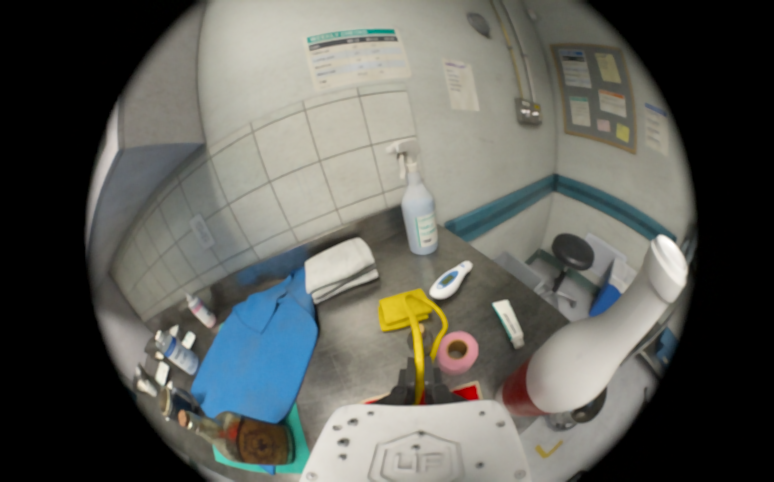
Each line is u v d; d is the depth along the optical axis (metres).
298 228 0.479
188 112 0.150
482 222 0.762
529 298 0.282
